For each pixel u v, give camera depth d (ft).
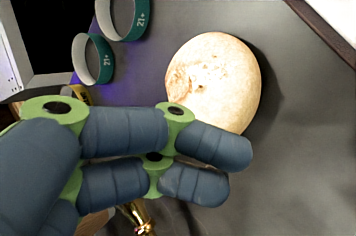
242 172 0.683
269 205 0.657
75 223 0.196
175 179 0.249
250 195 0.688
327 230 0.574
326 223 0.571
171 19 0.690
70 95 1.204
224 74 0.475
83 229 1.069
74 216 0.194
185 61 0.526
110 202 0.225
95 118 0.200
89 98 1.085
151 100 0.840
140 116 0.222
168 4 0.682
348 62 0.445
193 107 0.513
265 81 0.569
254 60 0.509
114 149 0.210
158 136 0.231
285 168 0.598
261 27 0.540
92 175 0.219
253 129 0.624
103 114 0.204
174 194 0.254
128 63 0.863
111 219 1.322
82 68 1.026
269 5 0.517
